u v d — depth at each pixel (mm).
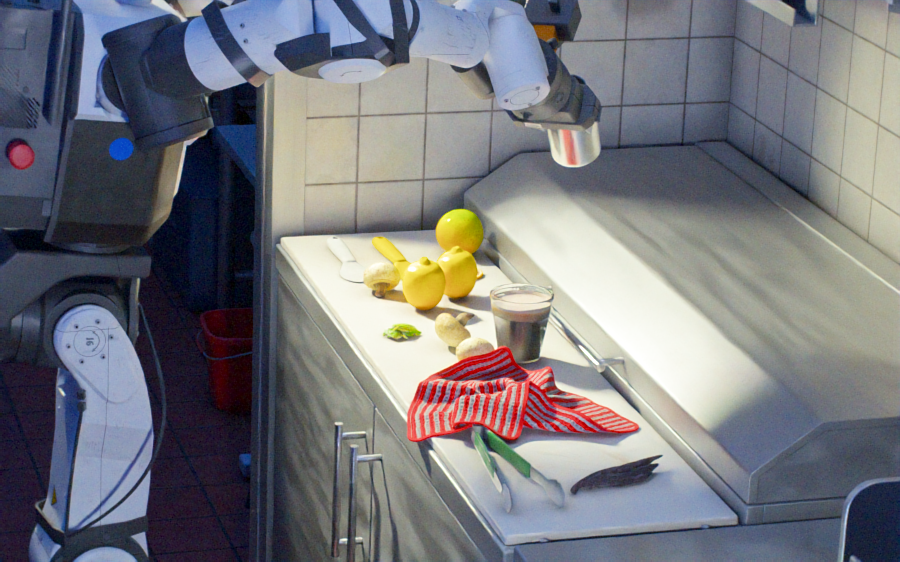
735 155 4245
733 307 3548
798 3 3241
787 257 3763
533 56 3221
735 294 3600
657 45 4261
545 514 3164
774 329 3470
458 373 3575
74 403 3543
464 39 3137
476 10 3171
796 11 3248
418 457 3426
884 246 3804
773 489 3173
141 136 3188
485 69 3260
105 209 3369
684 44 4274
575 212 3953
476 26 3155
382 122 4173
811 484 3185
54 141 3325
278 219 4174
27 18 3265
